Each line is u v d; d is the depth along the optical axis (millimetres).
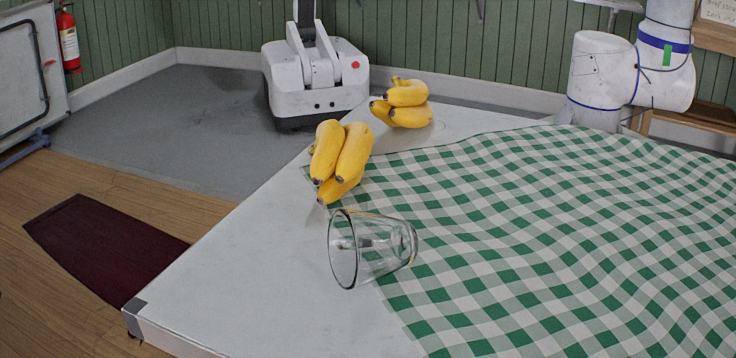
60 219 2011
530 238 663
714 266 589
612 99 1208
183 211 2093
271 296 570
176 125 2892
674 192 765
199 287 579
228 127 2850
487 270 607
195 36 3872
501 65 3054
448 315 542
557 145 915
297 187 781
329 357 492
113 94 3430
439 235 672
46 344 1387
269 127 2842
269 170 2406
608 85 1189
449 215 713
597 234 667
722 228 668
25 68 2518
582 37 1189
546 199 749
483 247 648
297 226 691
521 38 2926
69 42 2824
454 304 557
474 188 778
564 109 1319
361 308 554
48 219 2007
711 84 2526
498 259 626
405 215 706
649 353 471
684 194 759
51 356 1347
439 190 772
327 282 592
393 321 537
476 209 726
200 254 634
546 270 604
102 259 1784
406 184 788
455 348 499
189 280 589
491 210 724
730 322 494
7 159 2410
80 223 1989
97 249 1838
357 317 542
